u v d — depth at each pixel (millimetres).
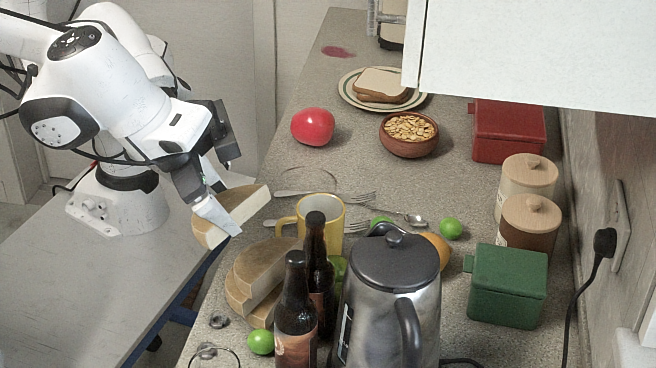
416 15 785
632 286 987
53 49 970
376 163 1591
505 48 786
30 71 1037
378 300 1006
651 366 920
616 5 741
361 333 1045
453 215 1466
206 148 1088
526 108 1627
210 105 1042
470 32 783
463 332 1237
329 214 1374
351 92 1782
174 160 1065
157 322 1511
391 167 1582
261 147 2542
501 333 1237
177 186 1059
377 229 1099
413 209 1477
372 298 1009
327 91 1811
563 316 1269
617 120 1189
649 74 775
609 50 768
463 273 1343
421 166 1586
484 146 1571
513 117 1598
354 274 1021
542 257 1252
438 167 1585
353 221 1446
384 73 1804
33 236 1664
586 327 1211
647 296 924
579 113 1524
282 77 2393
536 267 1234
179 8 2497
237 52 2553
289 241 1274
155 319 1496
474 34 784
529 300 1202
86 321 1479
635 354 934
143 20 2546
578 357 1202
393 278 999
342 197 1492
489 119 1590
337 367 1120
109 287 1550
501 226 1312
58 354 1415
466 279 1332
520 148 1562
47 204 1750
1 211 2859
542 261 1245
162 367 2312
